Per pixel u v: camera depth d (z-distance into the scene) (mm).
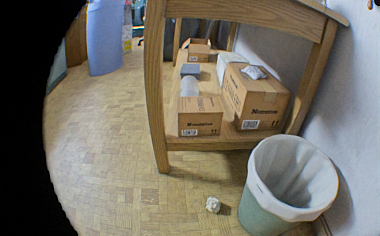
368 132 394
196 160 804
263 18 411
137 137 838
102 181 577
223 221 585
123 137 813
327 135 583
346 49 450
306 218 345
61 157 561
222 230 554
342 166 497
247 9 387
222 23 2266
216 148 692
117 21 1178
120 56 1480
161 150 620
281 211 348
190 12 363
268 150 530
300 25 437
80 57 1491
